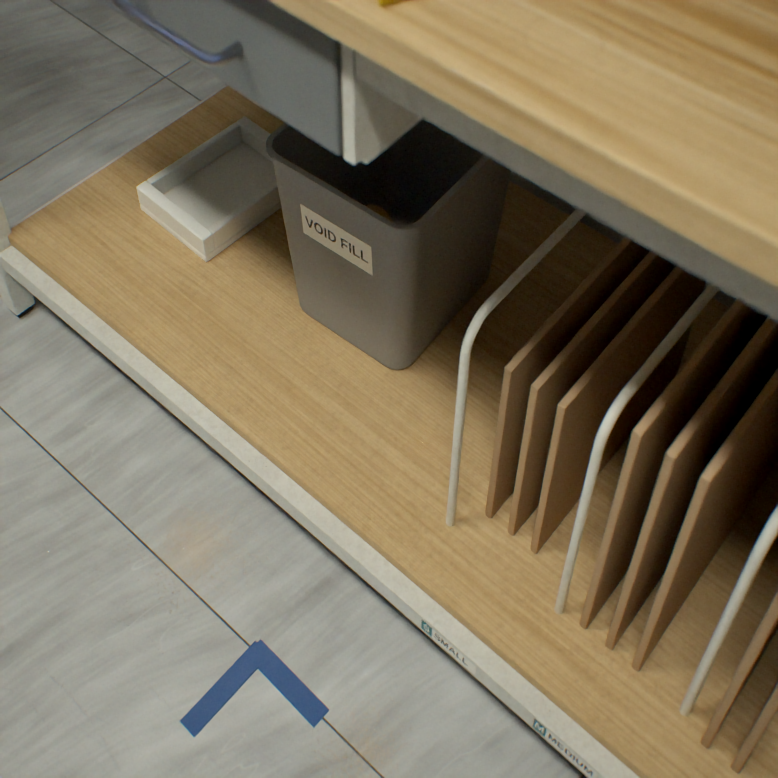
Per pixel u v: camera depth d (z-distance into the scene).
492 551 1.314
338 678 1.379
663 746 1.163
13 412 1.654
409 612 1.297
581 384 1.130
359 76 0.812
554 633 1.245
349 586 1.464
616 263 1.269
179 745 1.323
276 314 1.570
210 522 1.529
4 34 2.308
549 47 0.719
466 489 1.373
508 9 0.748
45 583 1.465
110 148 2.072
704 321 1.570
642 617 1.260
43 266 1.632
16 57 2.256
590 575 1.295
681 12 0.746
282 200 1.416
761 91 0.687
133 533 1.516
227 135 1.772
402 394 1.474
